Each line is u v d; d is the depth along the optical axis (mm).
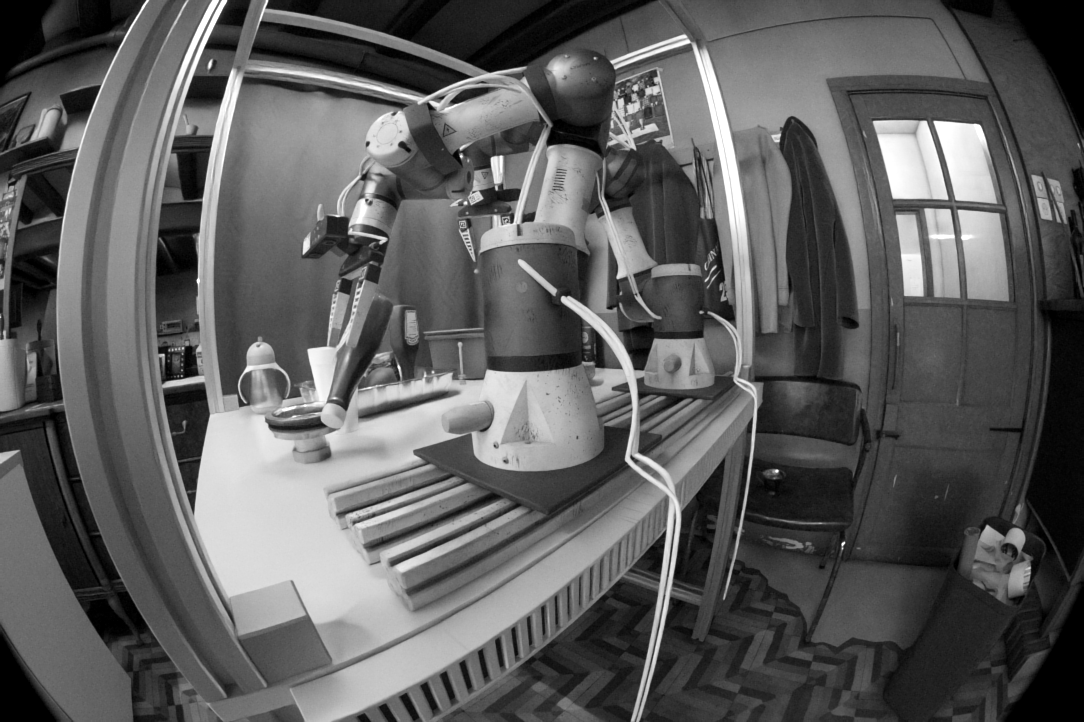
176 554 80
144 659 429
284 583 138
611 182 587
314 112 803
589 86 303
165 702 325
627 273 648
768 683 620
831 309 936
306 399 691
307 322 869
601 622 1058
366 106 923
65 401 50
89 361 61
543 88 311
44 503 313
